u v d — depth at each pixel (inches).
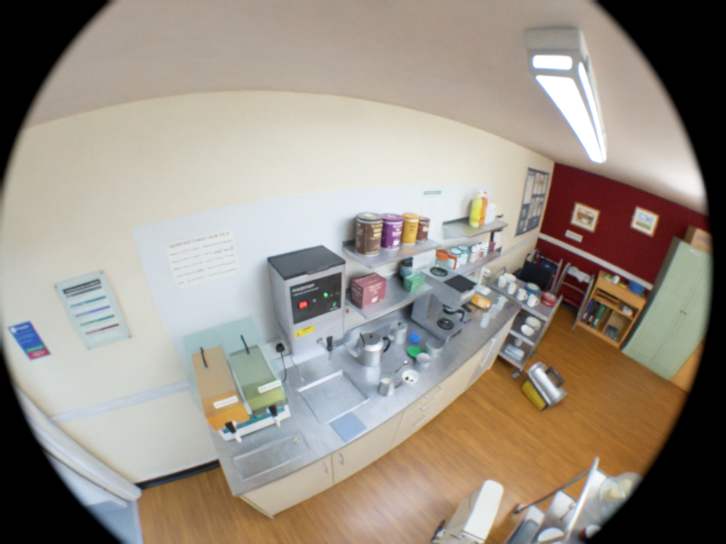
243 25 10.99
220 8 8.34
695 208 47.84
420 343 66.96
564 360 97.54
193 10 7.77
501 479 54.26
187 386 42.86
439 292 64.78
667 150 15.25
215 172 33.58
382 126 47.03
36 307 20.30
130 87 16.38
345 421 45.42
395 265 66.10
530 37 8.44
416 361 58.19
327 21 11.74
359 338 60.24
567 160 86.18
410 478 59.35
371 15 10.81
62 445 23.47
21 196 15.21
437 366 59.29
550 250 144.06
